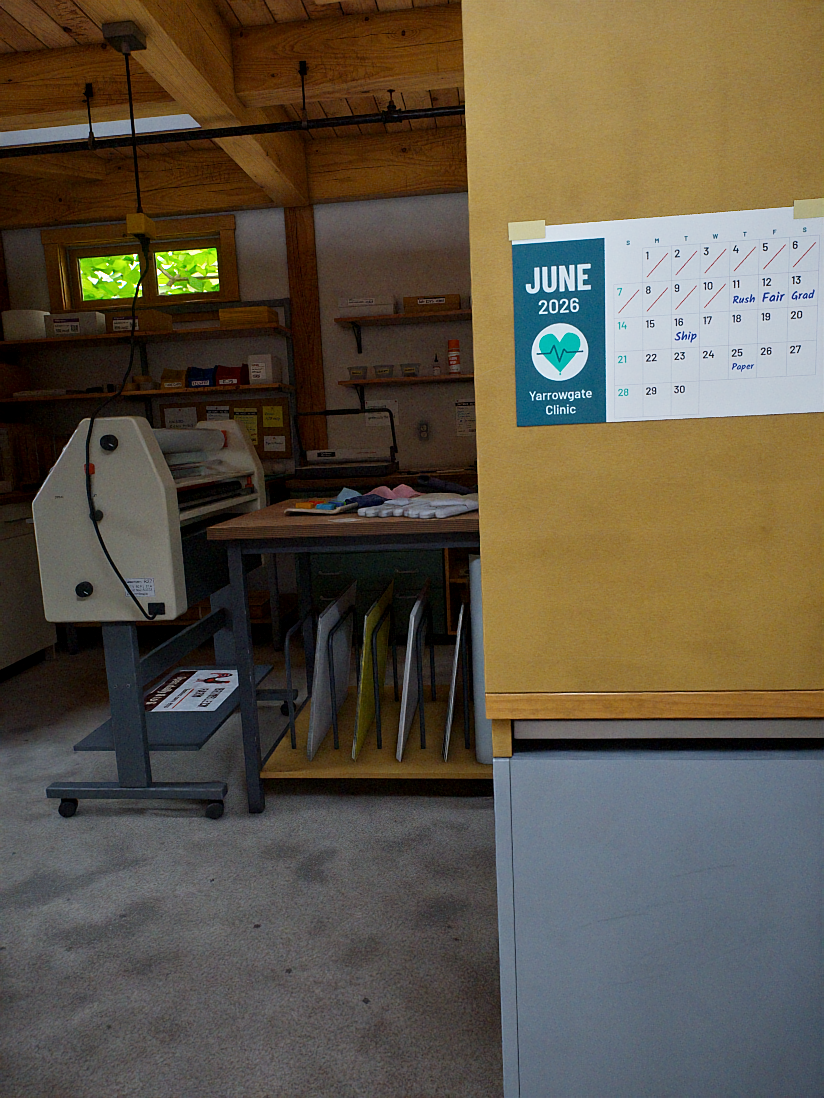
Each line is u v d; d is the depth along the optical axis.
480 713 2.312
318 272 4.543
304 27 3.084
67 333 4.398
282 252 4.547
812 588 0.664
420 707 2.444
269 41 3.107
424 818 2.283
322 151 4.331
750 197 0.622
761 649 0.677
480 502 0.684
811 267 0.625
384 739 2.556
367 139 4.295
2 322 4.481
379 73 3.080
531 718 0.709
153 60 2.645
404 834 2.198
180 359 4.712
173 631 4.703
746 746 0.728
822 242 0.621
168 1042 1.476
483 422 0.673
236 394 4.707
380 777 2.310
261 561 3.061
